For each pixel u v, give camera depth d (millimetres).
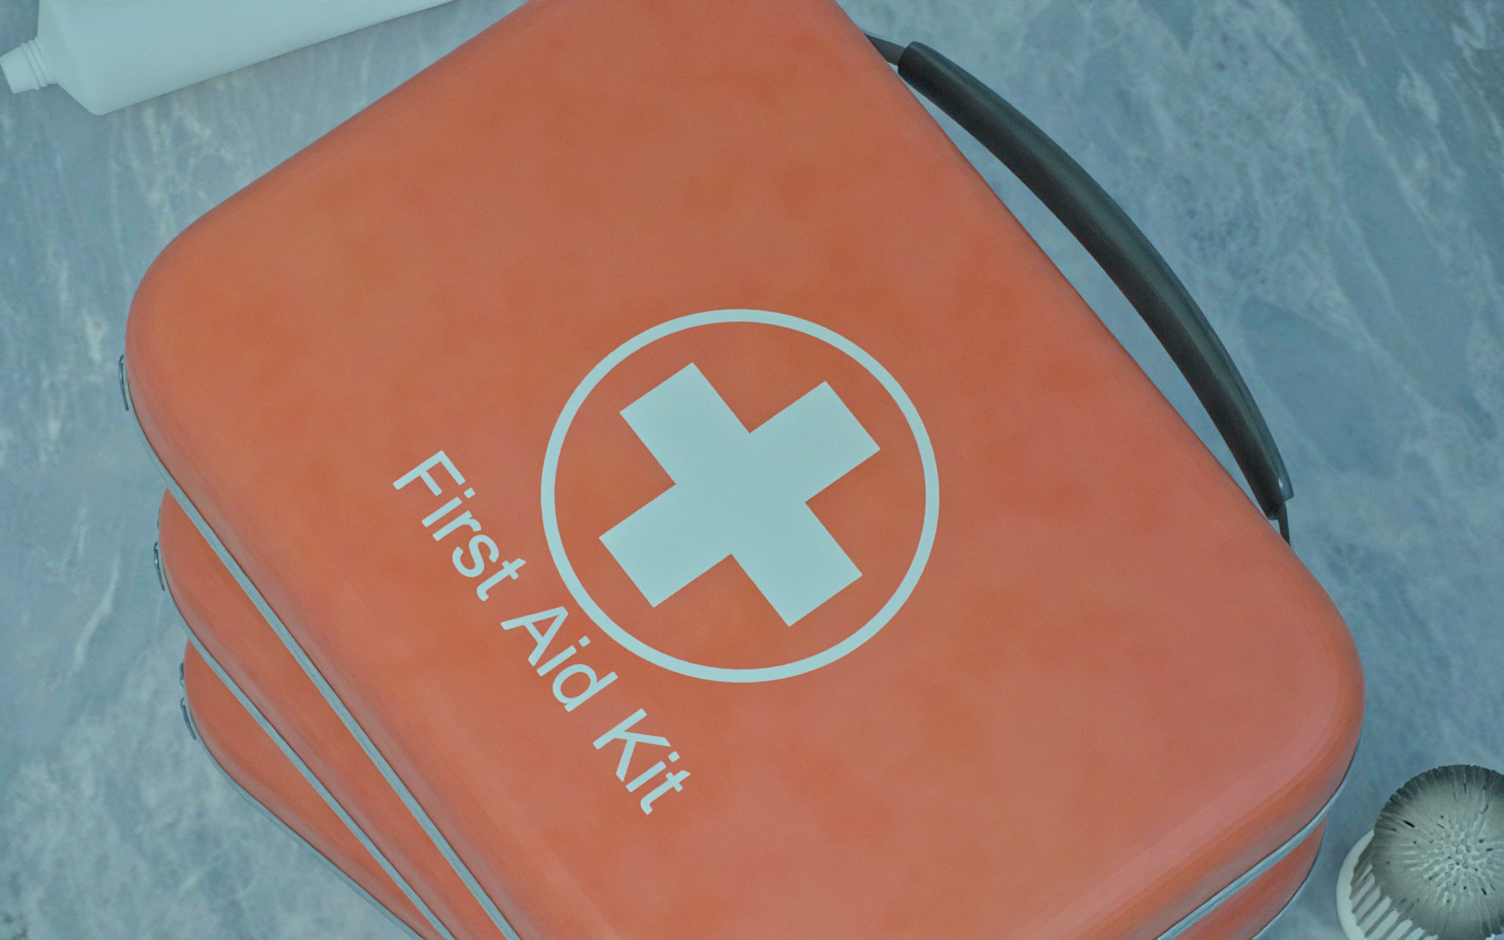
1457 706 1170
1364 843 1156
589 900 906
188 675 1101
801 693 921
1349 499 1184
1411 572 1179
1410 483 1185
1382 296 1199
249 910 1161
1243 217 1205
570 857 908
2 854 1166
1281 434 1189
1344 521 1183
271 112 1218
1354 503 1184
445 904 1002
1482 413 1190
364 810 1008
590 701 919
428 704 919
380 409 939
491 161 958
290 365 942
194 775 1171
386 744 934
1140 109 1213
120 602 1183
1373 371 1193
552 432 938
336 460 935
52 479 1192
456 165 957
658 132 961
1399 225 1204
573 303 948
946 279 952
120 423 1196
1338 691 925
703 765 915
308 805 1089
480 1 1225
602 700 919
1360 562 1180
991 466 938
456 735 917
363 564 928
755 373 944
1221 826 915
